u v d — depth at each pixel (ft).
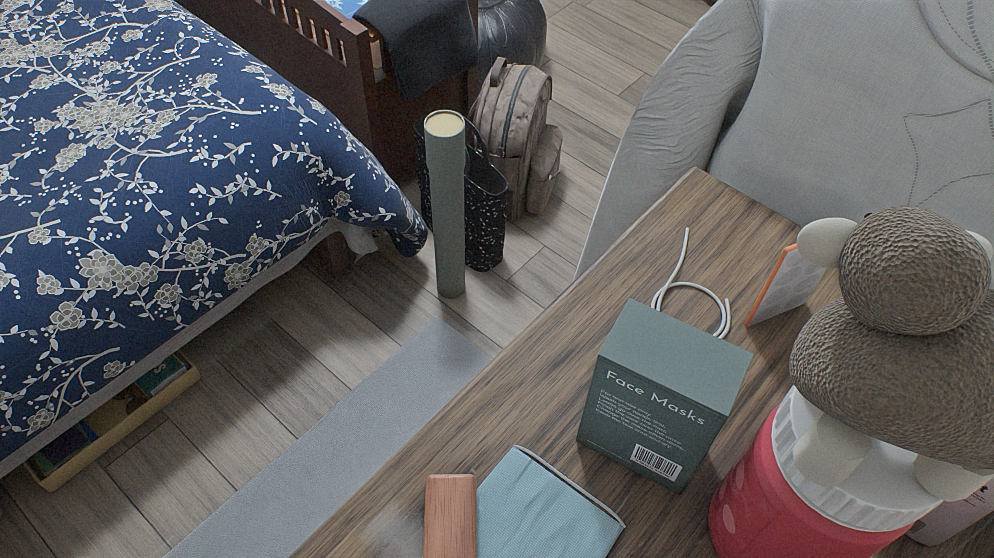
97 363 4.819
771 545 1.443
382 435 6.037
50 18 6.009
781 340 2.034
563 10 9.783
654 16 9.759
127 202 4.773
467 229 6.750
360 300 6.866
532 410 1.884
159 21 5.913
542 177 7.043
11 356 4.387
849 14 2.033
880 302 0.962
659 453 1.664
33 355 4.476
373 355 6.513
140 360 5.084
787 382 1.955
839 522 1.267
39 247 4.516
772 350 2.014
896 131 2.116
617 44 9.365
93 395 5.204
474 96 7.555
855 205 2.360
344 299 6.877
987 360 0.961
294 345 6.552
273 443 5.989
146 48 5.752
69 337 4.601
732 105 2.644
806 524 1.315
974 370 0.960
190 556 5.405
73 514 5.599
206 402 6.193
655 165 2.772
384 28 5.921
